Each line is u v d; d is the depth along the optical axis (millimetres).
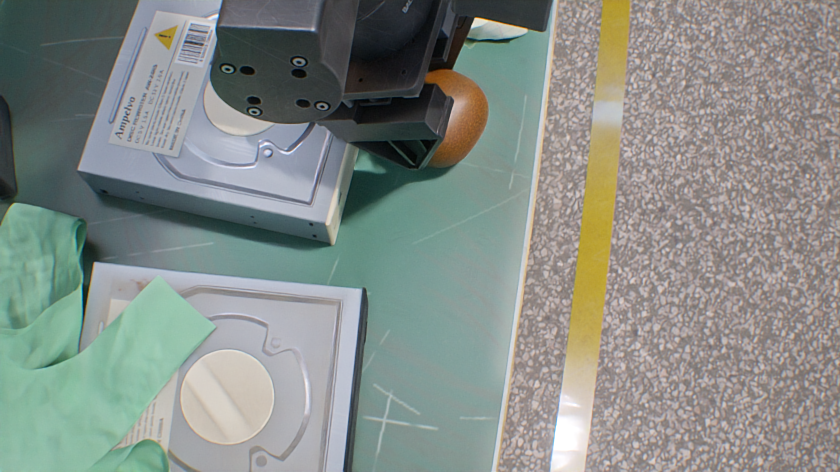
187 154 573
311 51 380
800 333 1401
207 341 536
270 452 517
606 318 1405
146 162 571
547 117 1507
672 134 1503
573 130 1501
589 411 1359
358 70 498
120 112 580
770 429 1353
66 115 625
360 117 511
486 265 596
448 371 575
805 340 1397
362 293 546
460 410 567
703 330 1401
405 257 597
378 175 614
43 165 613
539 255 1435
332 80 397
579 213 1457
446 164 590
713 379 1377
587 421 1355
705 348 1392
